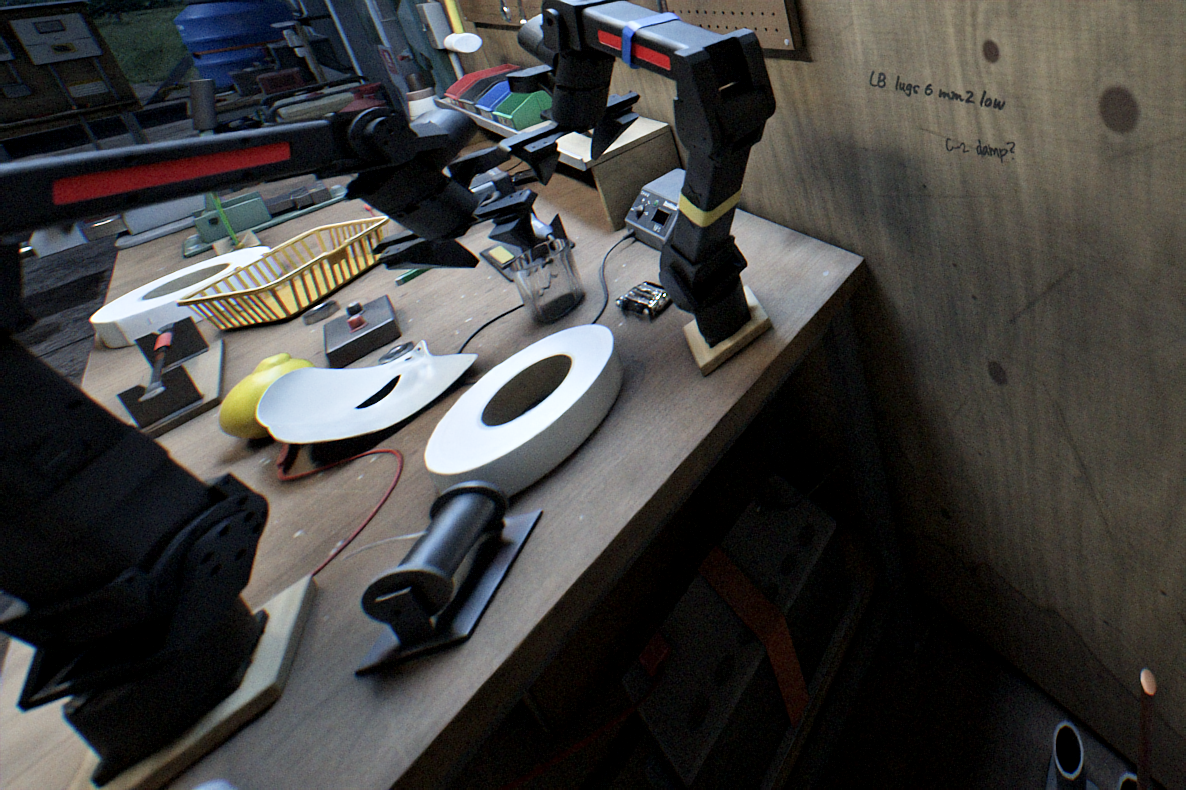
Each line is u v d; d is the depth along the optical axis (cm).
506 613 36.6
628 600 78.7
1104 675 68.2
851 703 71.9
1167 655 60.5
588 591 38.8
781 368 56.7
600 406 50.7
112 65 295.7
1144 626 61.3
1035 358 58.8
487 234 88.1
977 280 60.5
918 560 87.9
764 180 80.8
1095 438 57.1
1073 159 48.6
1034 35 47.2
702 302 55.0
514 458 44.3
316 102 275.2
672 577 85.7
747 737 61.7
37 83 276.6
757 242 77.2
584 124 57.7
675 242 54.6
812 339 61.2
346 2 428.6
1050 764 72.1
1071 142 48.2
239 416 50.7
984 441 68.4
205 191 36.1
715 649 64.0
